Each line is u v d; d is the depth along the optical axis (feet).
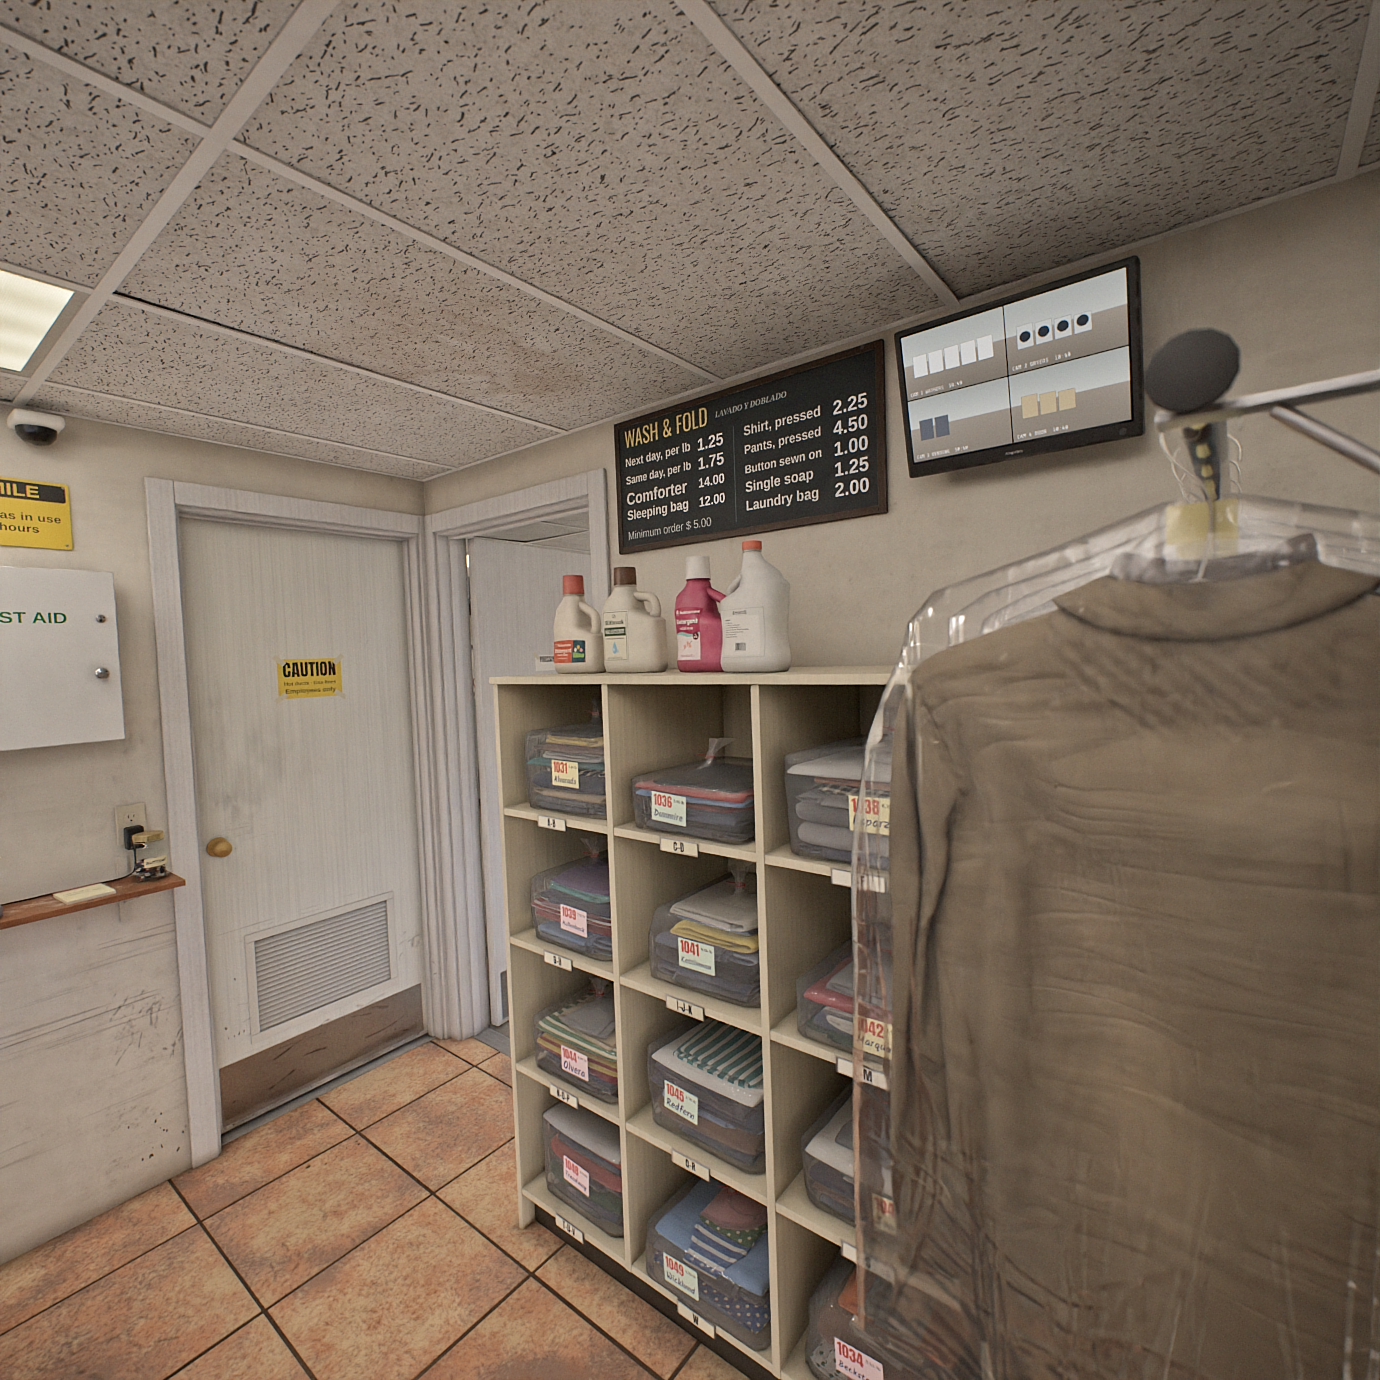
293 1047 8.090
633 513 6.805
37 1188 6.176
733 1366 4.921
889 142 3.276
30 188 3.379
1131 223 3.989
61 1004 6.302
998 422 4.392
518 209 3.663
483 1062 8.750
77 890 6.186
